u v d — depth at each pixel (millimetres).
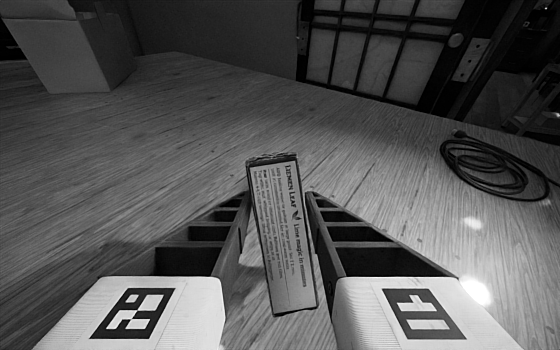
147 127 390
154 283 62
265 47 867
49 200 247
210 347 56
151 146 342
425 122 454
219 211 109
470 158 352
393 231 232
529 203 275
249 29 872
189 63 765
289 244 112
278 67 876
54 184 268
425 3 488
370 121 448
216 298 61
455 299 58
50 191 258
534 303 181
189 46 1142
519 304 180
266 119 435
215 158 324
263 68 924
